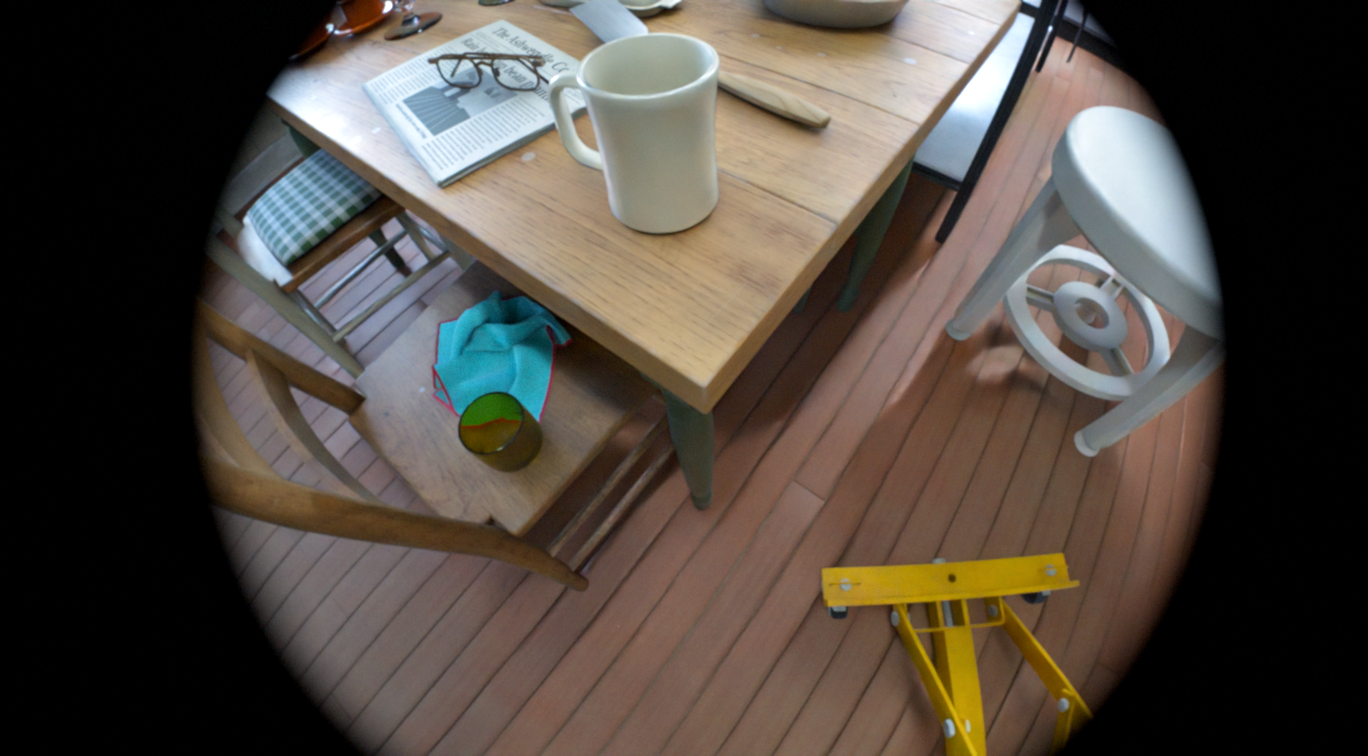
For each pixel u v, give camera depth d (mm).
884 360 1134
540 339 639
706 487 793
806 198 327
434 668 806
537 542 932
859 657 810
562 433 572
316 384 534
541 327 633
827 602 755
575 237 313
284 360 486
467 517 520
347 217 781
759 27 477
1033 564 786
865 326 1187
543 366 621
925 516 938
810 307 1222
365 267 1161
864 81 413
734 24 483
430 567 905
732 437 1041
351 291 1305
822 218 316
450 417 587
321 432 1067
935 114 407
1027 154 1569
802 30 473
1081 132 701
